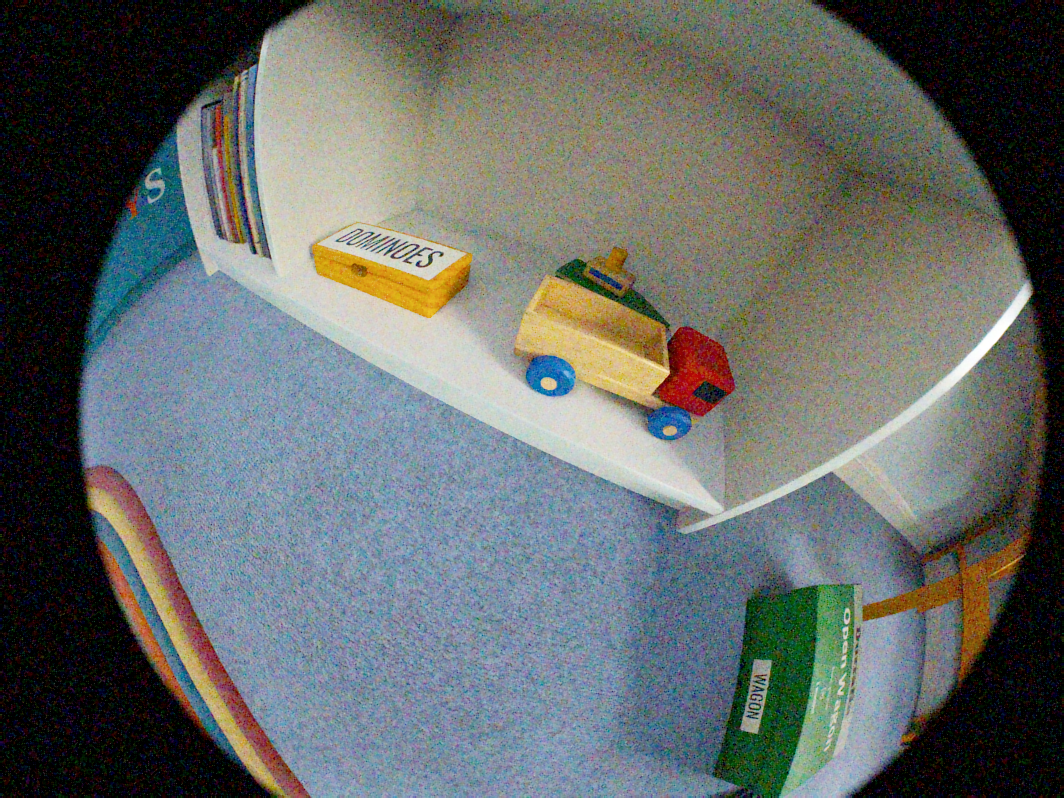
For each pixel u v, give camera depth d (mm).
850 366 167
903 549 602
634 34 131
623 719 178
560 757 138
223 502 152
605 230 384
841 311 188
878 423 125
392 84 165
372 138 219
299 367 273
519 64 195
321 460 234
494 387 255
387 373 319
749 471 257
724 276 372
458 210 411
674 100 201
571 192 350
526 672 194
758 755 105
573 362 244
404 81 174
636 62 168
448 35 141
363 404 286
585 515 308
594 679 204
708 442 311
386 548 219
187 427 153
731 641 258
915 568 594
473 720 148
